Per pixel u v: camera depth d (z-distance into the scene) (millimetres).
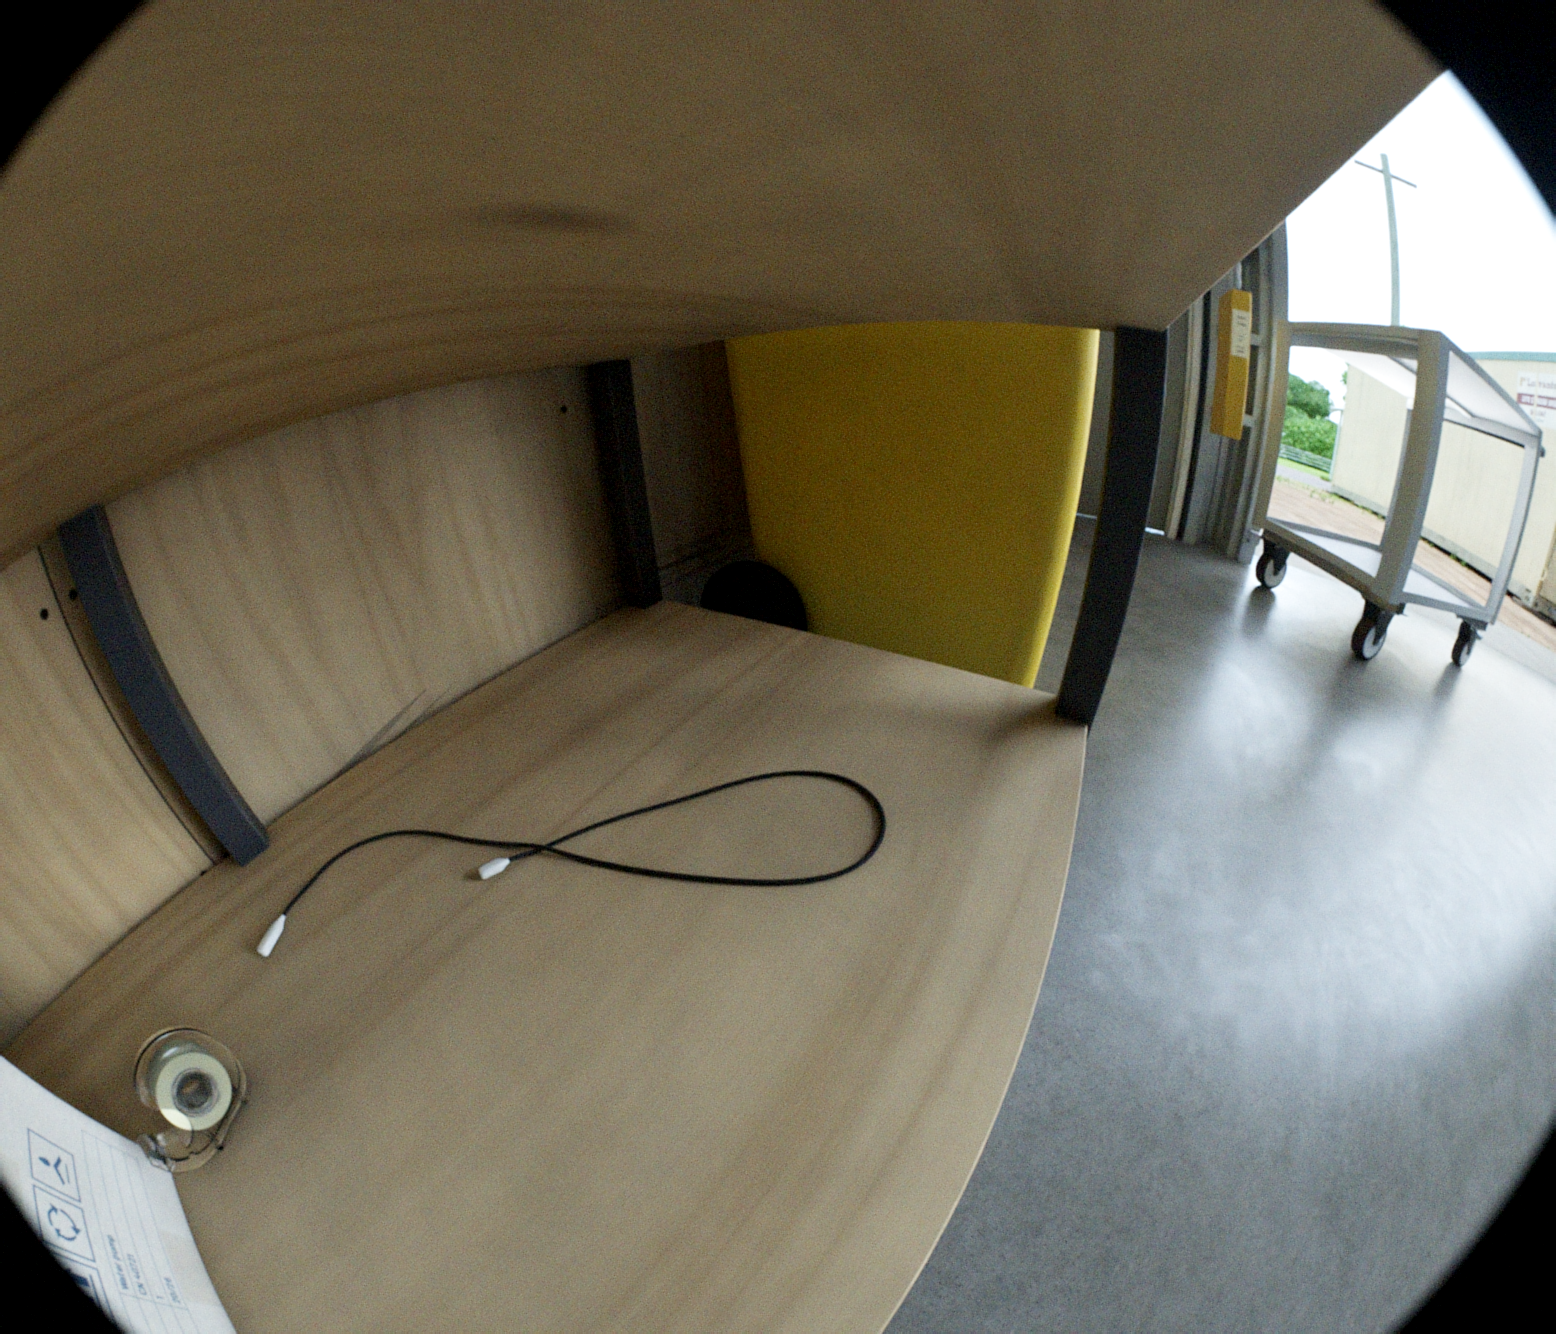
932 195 105
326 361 167
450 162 58
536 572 591
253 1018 178
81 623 160
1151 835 461
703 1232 131
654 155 79
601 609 700
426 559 462
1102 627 363
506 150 61
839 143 77
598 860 321
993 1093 174
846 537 655
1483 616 444
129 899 199
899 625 678
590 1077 196
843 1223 132
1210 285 116
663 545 773
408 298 133
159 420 105
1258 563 1074
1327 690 624
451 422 437
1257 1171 136
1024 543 520
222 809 271
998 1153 234
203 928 223
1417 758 406
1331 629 837
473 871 314
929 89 51
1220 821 451
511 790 389
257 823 313
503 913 284
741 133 72
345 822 349
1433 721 458
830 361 533
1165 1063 252
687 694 501
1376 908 264
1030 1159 224
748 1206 142
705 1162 161
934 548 591
